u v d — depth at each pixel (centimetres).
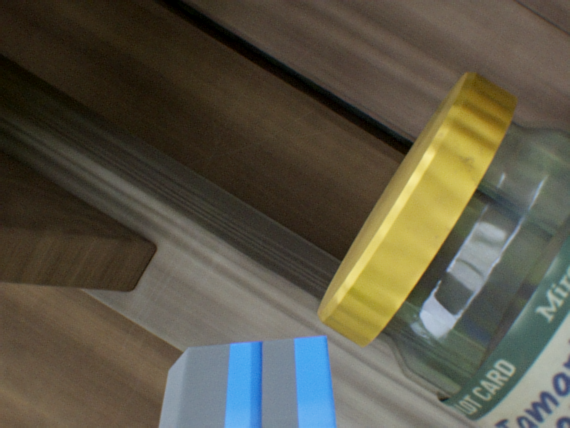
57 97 56.7
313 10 57.1
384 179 58.8
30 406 64.9
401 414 54.4
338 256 60.1
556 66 56.1
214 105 59.1
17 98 54.8
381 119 58.0
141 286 54.7
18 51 59.9
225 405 13.2
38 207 51.7
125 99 59.7
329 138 58.6
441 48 56.6
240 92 58.7
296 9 57.2
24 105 54.6
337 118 58.5
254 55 59.4
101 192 53.8
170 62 58.9
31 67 60.0
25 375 64.4
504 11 55.8
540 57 56.1
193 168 60.1
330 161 58.9
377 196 59.0
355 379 54.3
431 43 56.7
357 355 54.0
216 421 12.9
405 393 54.1
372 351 53.8
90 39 59.2
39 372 64.3
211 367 14.2
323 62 57.6
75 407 64.5
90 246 52.1
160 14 58.4
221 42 58.6
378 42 57.0
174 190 55.1
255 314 54.2
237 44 59.4
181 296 54.5
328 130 58.6
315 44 57.5
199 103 59.2
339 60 57.5
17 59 60.0
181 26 58.4
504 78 56.6
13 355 64.2
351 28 57.0
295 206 59.8
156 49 58.8
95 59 59.4
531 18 55.7
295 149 59.0
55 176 54.0
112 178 53.7
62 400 64.5
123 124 60.0
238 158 59.6
